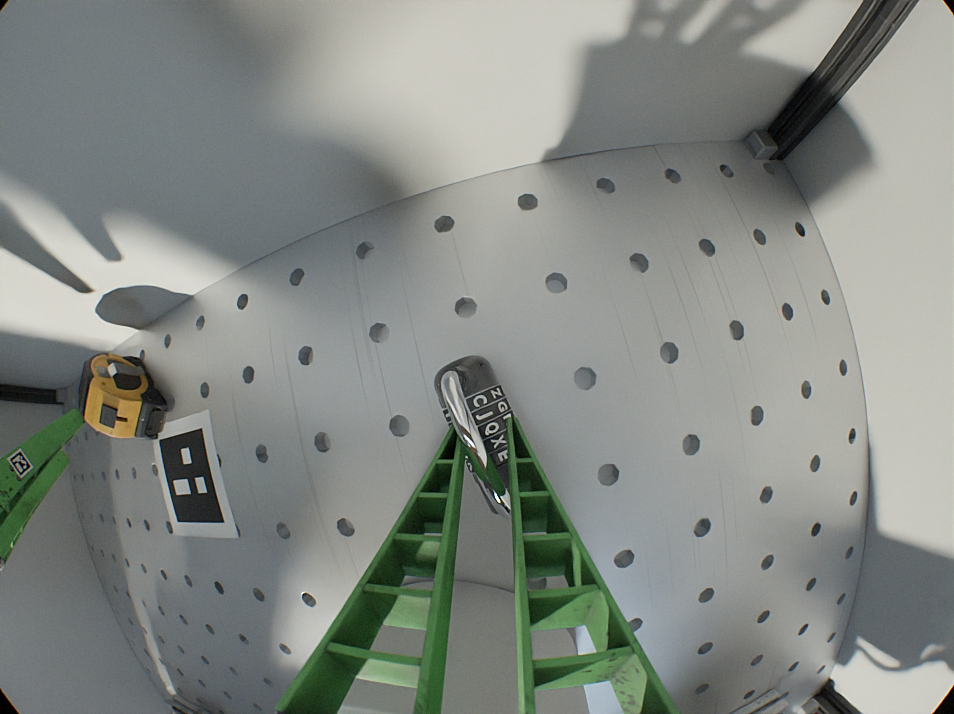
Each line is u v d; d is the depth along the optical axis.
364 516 0.179
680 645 0.142
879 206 0.097
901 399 0.104
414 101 0.126
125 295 0.168
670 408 0.167
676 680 0.136
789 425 0.154
